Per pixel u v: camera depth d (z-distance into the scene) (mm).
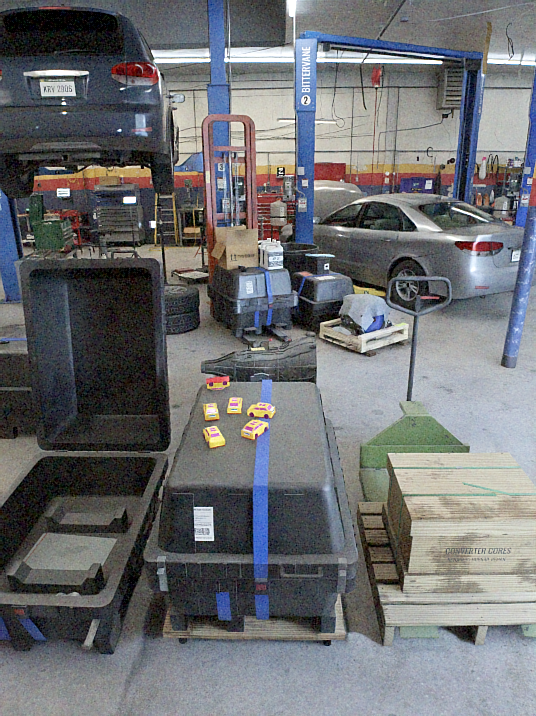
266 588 1722
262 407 2131
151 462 2759
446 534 1989
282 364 3282
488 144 11933
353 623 2132
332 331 5419
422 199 6969
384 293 7250
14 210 7292
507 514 1981
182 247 12267
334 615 1882
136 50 4599
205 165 5615
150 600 2261
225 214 5958
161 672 1926
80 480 2805
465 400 4157
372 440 3029
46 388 2822
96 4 8745
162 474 2635
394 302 7156
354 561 1703
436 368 4821
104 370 3043
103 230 7652
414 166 12170
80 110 4472
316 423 2093
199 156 6946
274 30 8843
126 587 2169
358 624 2126
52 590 2163
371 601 2241
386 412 3977
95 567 2183
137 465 2769
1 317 6711
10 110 4415
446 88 10830
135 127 4633
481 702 1786
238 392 2390
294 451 1890
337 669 1930
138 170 12367
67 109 4459
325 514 1704
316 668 1936
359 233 7349
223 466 1801
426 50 7352
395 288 6912
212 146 5582
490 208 11985
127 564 2018
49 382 2847
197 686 1871
